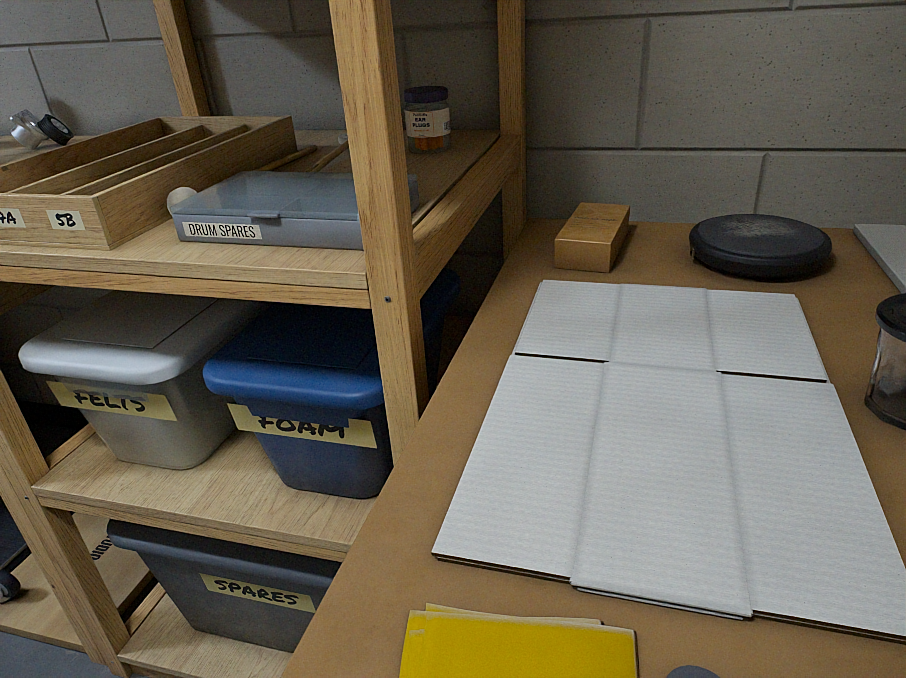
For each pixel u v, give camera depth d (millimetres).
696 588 384
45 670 1221
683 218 1139
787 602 372
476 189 856
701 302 703
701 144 1071
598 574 397
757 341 625
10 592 1298
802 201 1073
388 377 673
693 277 776
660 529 426
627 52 1034
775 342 621
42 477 978
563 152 1138
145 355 850
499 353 649
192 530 906
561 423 531
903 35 928
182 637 1184
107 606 1130
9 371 1866
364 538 444
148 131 1086
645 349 624
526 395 569
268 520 871
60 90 1353
